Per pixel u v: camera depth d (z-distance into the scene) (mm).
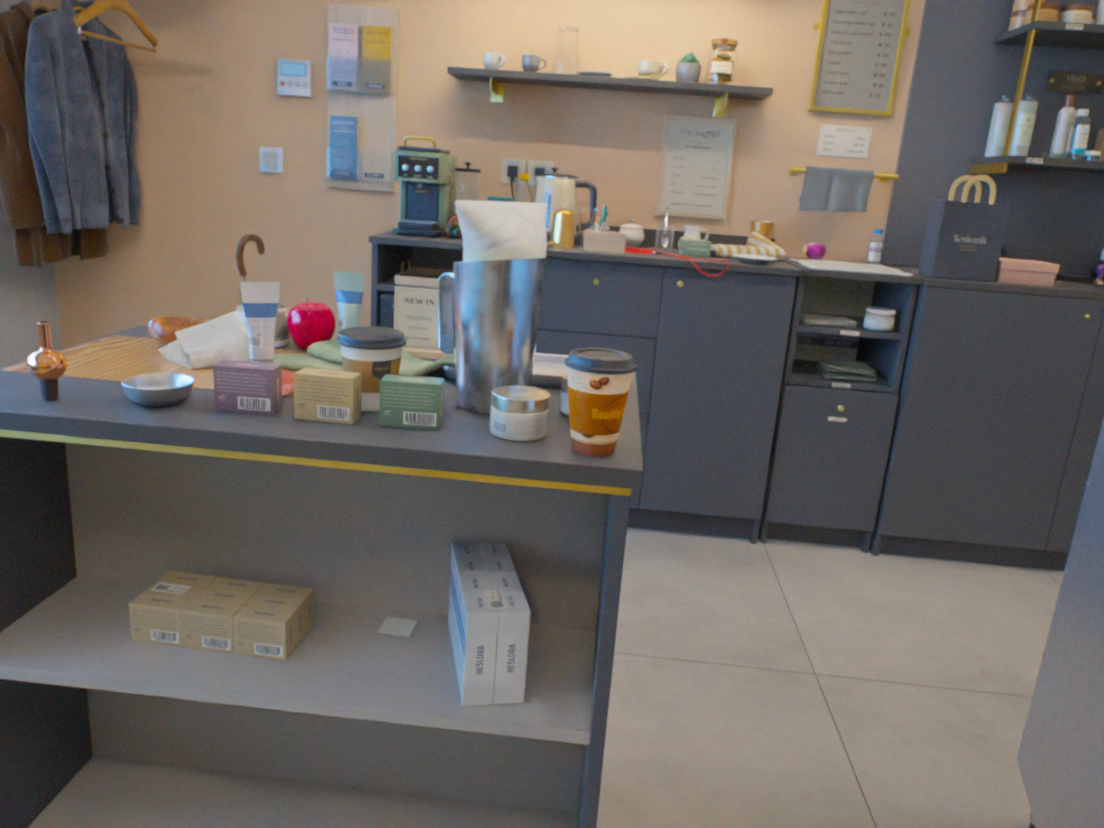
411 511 1280
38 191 2677
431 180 2639
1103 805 1139
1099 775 1169
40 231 2740
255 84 2954
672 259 2511
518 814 1387
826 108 2807
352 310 1408
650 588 2411
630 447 1032
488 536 1280
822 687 1986
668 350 2600
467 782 1400
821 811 1586
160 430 988
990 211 2466
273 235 3088
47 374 1028
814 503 2708
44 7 2683
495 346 1096
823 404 2622
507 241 1060
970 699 1981
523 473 965
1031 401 2551
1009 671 2114
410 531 1289
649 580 2459
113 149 2891
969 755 1779
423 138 2608
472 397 1125
